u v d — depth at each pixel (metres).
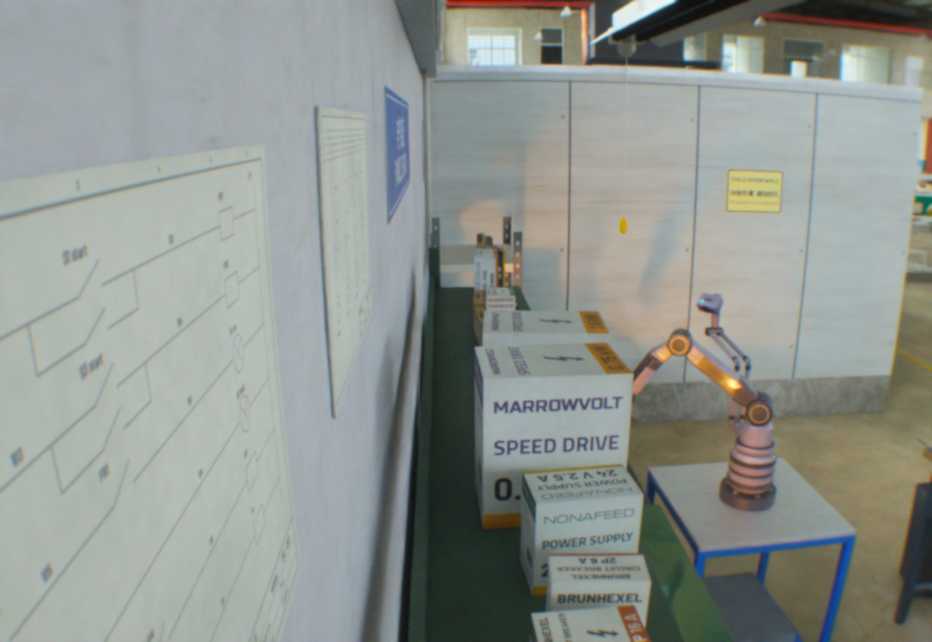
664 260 4.814
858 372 5.087
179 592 0.190
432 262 2.068
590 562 0.619
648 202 4.699
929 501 2.674
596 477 0.742
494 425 0.817
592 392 0.812
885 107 4.520
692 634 1.716
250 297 0.281
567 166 4.623
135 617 0.160
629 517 0.710
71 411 0.136
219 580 0.227
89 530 0.141
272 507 0.307
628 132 4.564
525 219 4.718
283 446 0.334
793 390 5.110
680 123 4.550
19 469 0.116
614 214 4.719
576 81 4.464
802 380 5.089
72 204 0.137
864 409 5.174
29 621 0.114
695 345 2.384
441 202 4.675
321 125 0.453
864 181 4.671
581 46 31.003
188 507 0.203
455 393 1.292
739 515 2.357
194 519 0.207
